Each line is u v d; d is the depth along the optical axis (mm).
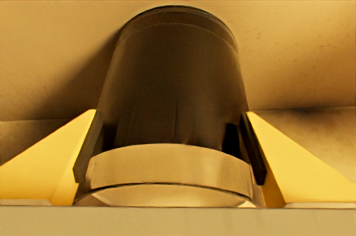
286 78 195
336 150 199
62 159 87
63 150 91
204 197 142
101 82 203
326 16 158
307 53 178
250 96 210
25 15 162
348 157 195
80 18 163
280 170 85
